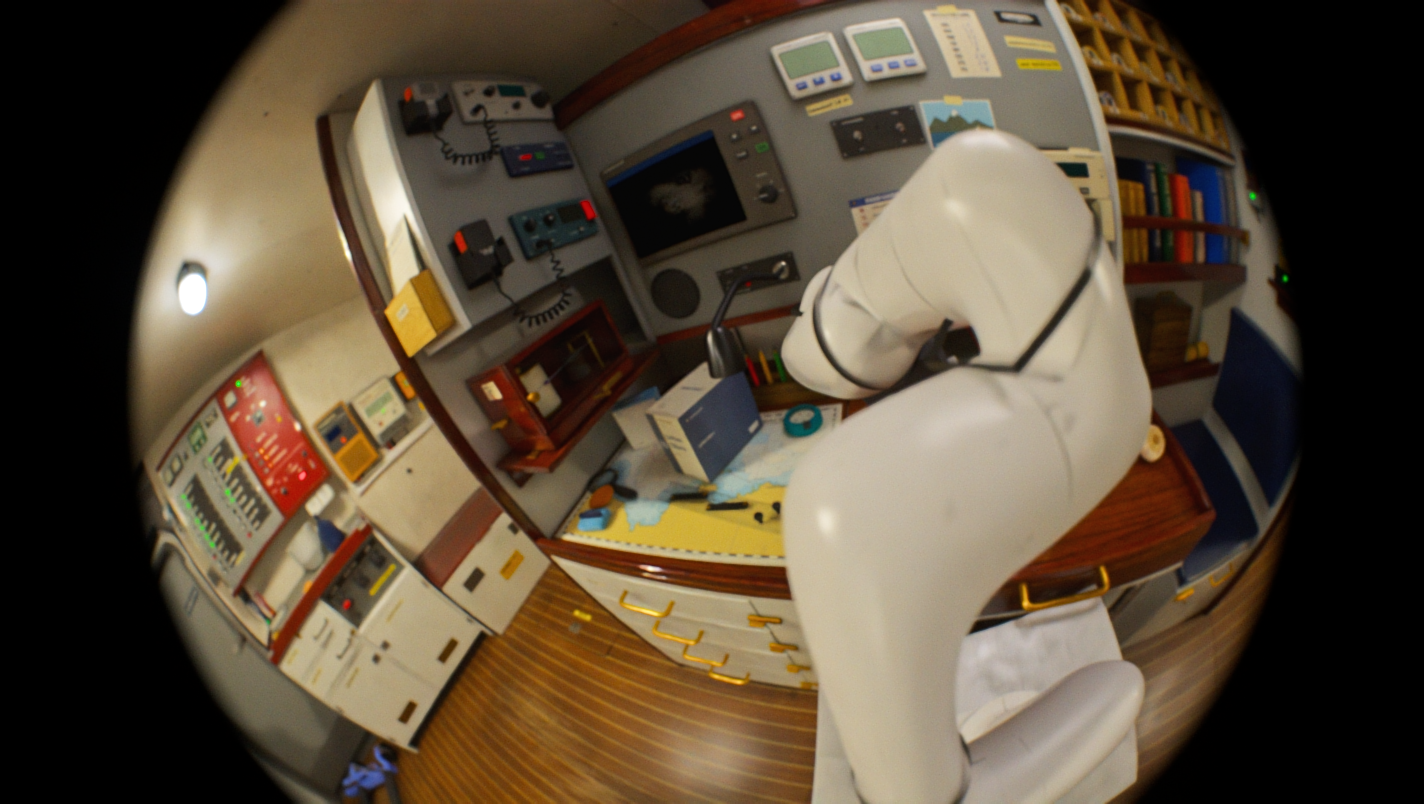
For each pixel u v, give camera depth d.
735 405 0.760
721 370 0.469
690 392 0.728
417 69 0.331
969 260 0.099
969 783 0.057
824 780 0.231
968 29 0.277
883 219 0.150
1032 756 0.058
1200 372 0.359
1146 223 0.296
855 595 0.078
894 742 0.063
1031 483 0.071
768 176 0.579
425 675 0.989
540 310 0.814
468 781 0.625
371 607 0.920
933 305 0.140
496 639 1.379
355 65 0.193
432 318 0.418
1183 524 0.162
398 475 1.474
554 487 0.794
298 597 0.632
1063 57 0.205
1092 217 0.068
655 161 0.620
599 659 1.193
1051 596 0.304
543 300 0.824
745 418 0.787
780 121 0.525
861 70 0.412
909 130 0.453
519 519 0.687
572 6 0.380
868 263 0.173
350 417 1.191
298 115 0.172
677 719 0.899
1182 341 0.401
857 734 0.074
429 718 0.904
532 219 0.543
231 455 0.496
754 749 0.742
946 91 0.381
